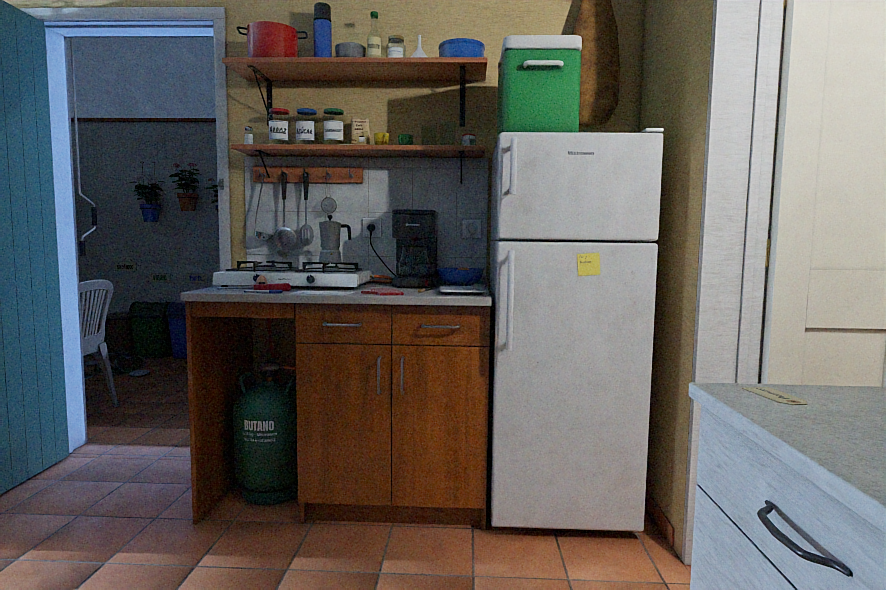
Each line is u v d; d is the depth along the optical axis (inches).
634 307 77.27
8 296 93.55
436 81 99.41
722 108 69.27
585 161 75.60
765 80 68.29
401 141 96.52
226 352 93.56
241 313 81.19
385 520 85.48
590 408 78.93
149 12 99.72
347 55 93.30
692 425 73.42
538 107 77.24
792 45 66.54
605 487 79.97
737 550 32.36
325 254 91.80
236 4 99.52
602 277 77.04
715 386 36.72
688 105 76.50
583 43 92.88
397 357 80.87
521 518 80.95
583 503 80.34
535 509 80.73
